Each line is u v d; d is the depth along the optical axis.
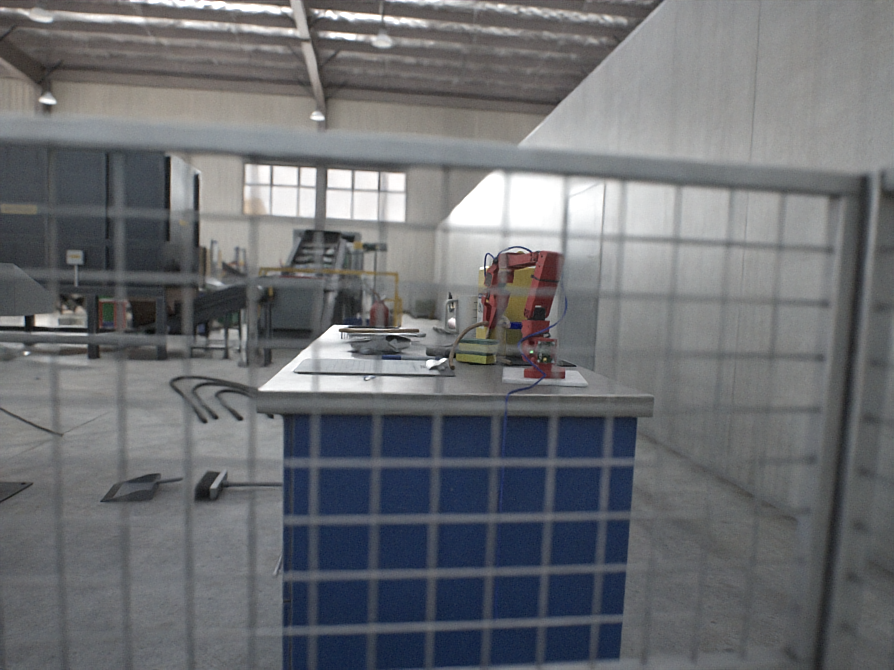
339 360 1.337
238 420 4.232
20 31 17.332
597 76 5.455
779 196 2.896
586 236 0.474
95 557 2.072
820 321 0.517
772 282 2.936
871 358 0.499
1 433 3.605
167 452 3.379
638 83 4.561
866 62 2.364
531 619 1.072
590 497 1.066
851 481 0.508
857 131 2.409
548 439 1.045
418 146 0.444
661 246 4.130
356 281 12.855
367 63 19.091
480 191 11.848
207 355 7.774
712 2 3.525
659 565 0.509
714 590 2.015
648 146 4.367
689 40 3.794
